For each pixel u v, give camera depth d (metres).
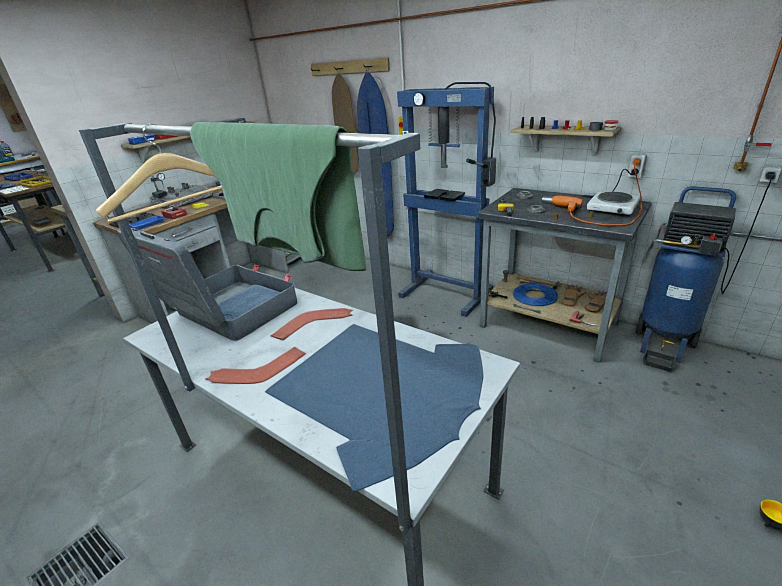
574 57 2.562
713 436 2.176
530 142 2.931
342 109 3.621
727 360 2.659
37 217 5.097
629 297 3.002
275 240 1.127
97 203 3.276
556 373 2.676
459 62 2.975
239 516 1.992
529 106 2.833
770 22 2.033
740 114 2.239
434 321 3.294
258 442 2.374
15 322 3.800
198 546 1.882
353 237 0.945
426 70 3.141
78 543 1.961
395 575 1.715
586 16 2.440
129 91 3.271
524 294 3.095
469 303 3.390
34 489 2.215
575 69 2.586
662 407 2.369
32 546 1.942
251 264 4.509
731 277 2.471
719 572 1.634
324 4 3.396
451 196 3.144
